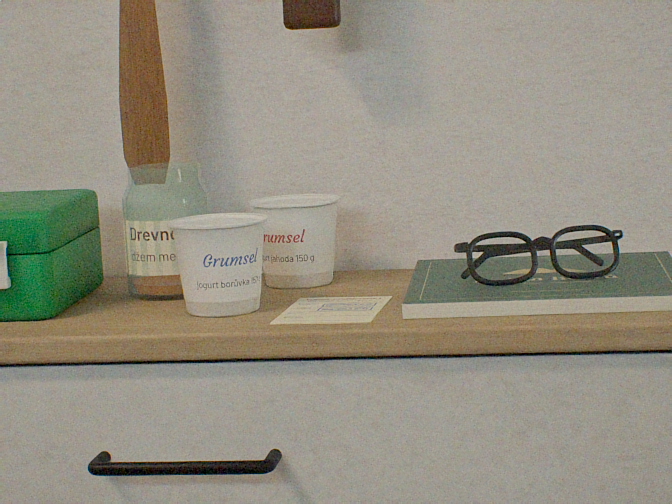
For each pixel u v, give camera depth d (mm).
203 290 1244
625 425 1164
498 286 1250
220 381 1200
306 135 1449
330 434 1195
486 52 1417
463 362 1174
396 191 1445
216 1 1443
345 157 1447
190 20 1448
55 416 1222
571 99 1413
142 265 1329
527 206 1431
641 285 1222
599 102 1410
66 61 1469
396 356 1190
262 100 1450
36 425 1225
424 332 1165
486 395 1175
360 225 1454
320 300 1293
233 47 1447
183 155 1467
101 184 1481
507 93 1420
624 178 1416
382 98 1435
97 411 1217
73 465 1226
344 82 1438
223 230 1231
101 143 1476
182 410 1208
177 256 1261
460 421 1180
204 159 1465
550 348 1154
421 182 1441
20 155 1488
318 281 1363
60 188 1487
